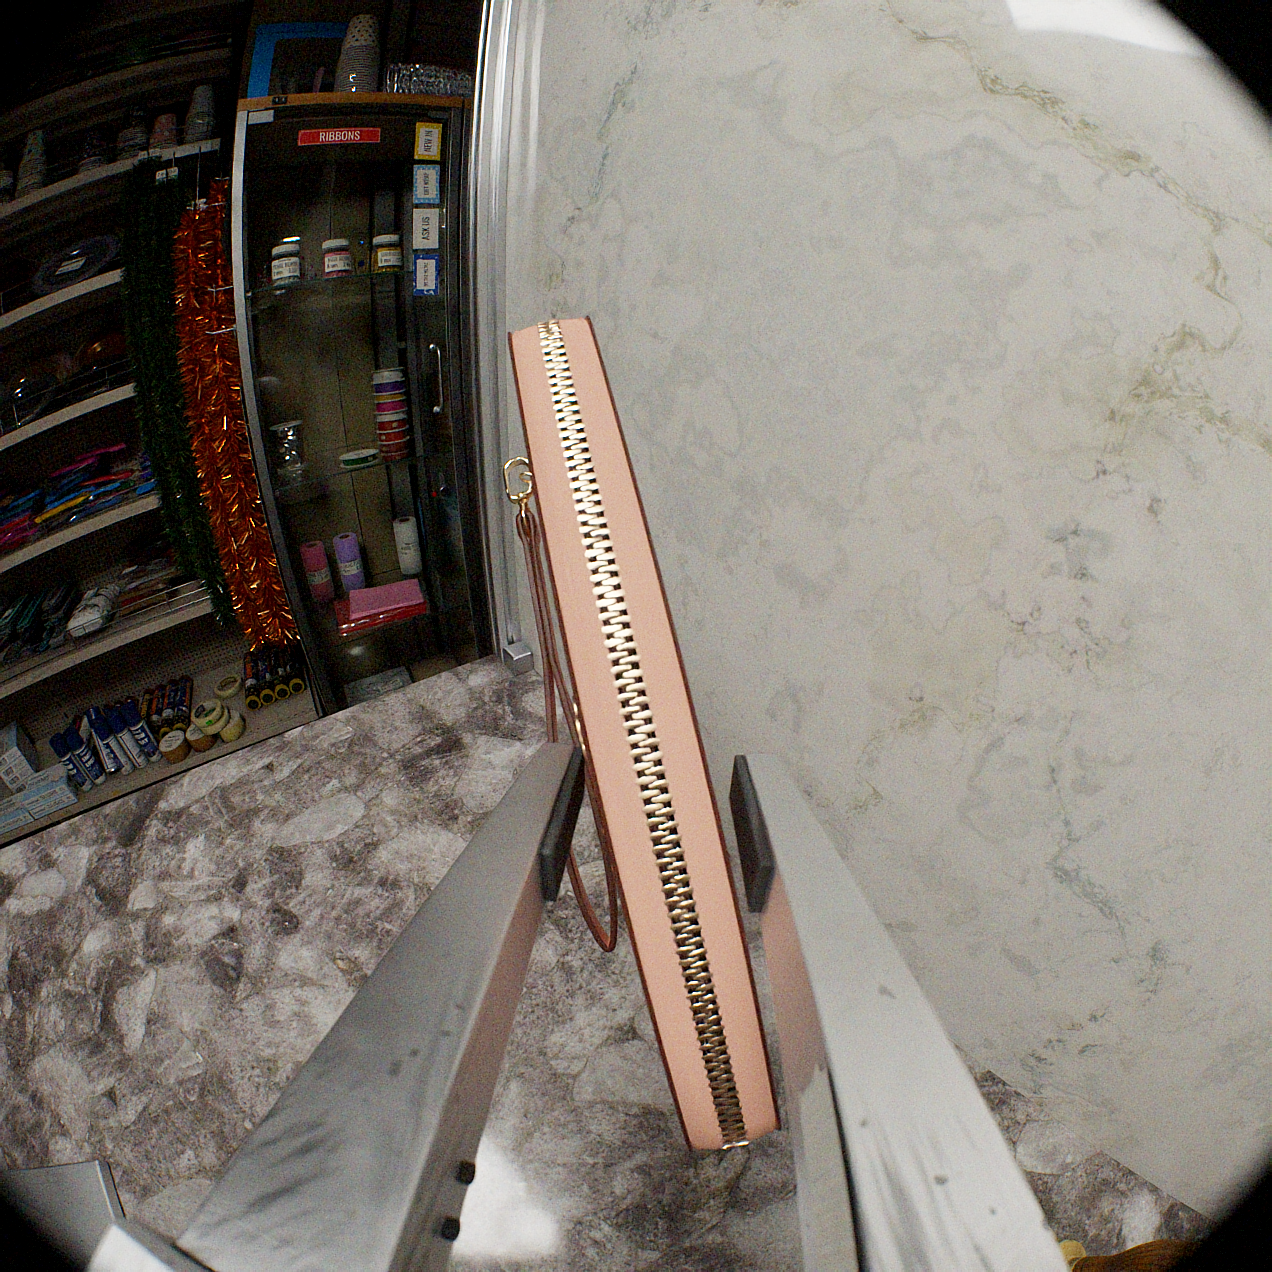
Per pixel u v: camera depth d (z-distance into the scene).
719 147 0.190
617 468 0.085
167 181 0.454
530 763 0.089
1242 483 0.081
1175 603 0.116
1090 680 0.153
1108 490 0.128
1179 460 0.100
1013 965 0.204
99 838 0.323
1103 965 0.155
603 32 0.188
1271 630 0.081
